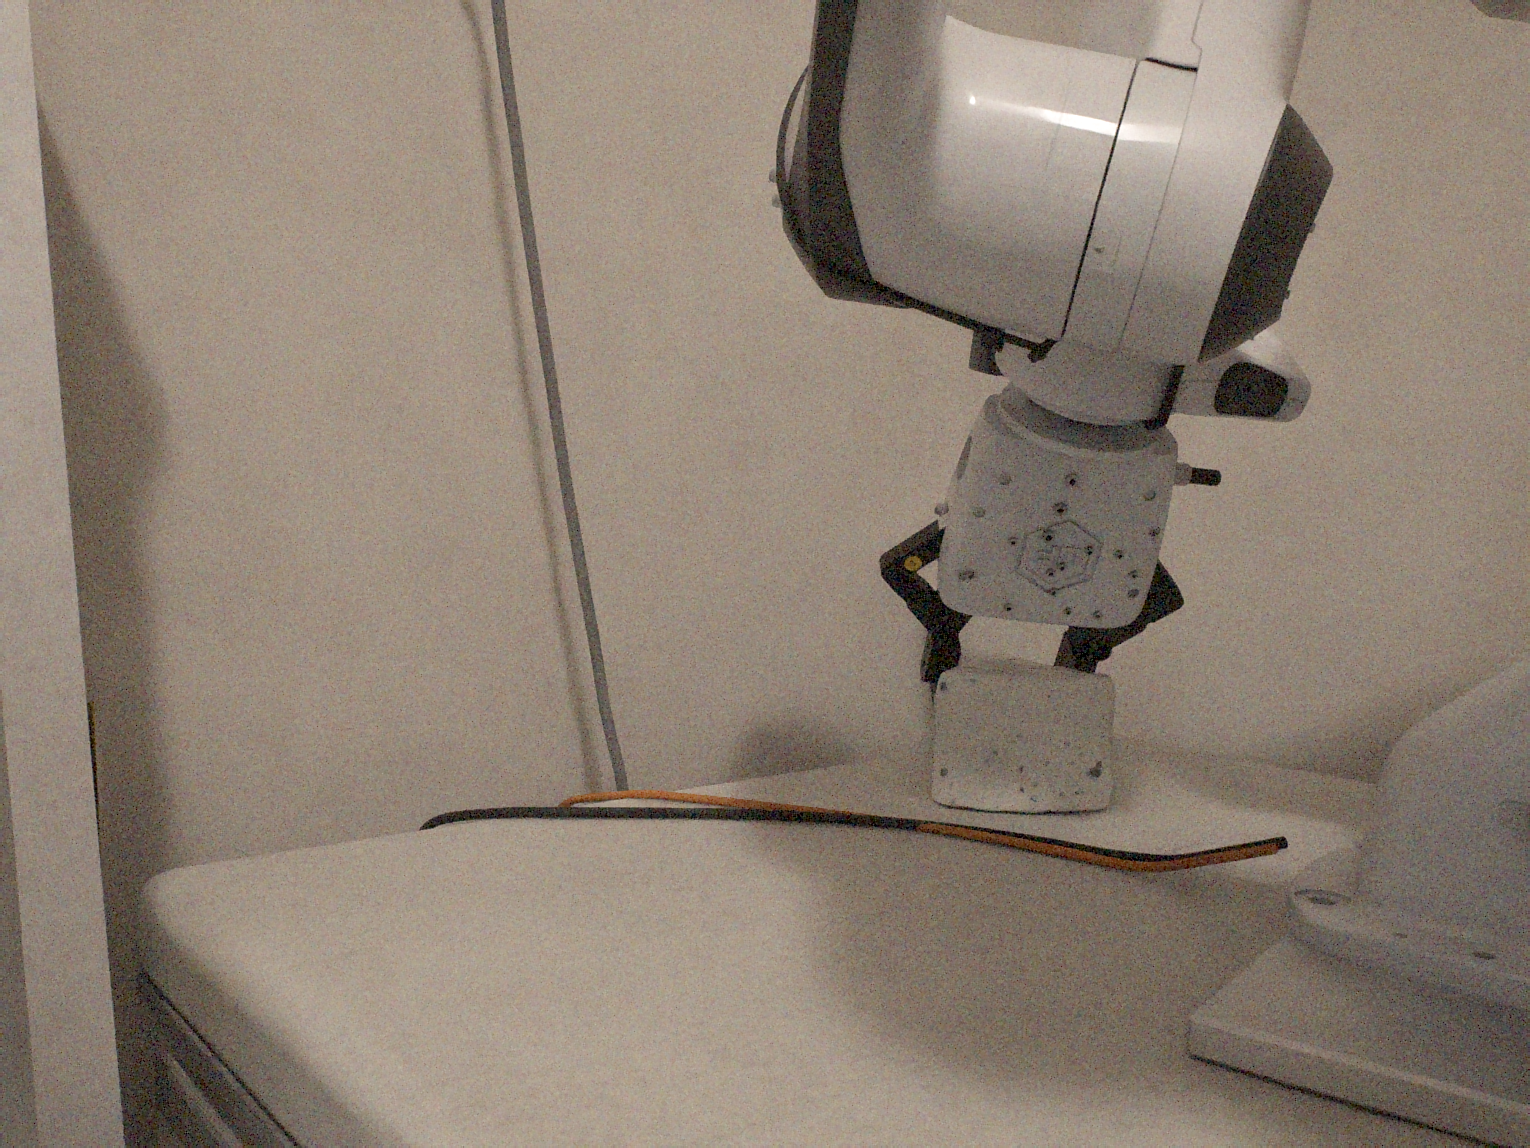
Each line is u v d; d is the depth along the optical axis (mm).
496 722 649
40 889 328
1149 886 479
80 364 512
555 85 650
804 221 415
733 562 749
